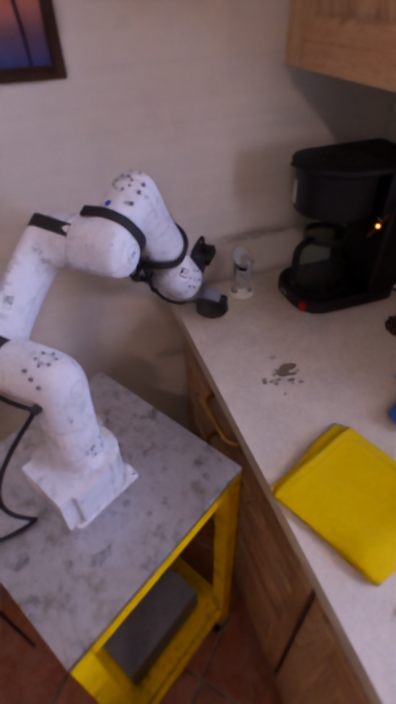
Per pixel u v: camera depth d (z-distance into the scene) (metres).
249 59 0.844
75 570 0.602
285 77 0.888
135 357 1.252
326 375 0.861
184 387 1.409
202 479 0.708
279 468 0.698
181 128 0.885
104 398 0.856
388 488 0.642
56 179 0.869
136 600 0.601
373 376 0.854
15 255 0.579
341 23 0.675
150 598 1.087
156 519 0.657
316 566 0.579
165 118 0.863
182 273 0.766
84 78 0.775
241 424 0.771
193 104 0.863
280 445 0.733
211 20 0.782
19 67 0.723
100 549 0.624
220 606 1.148
